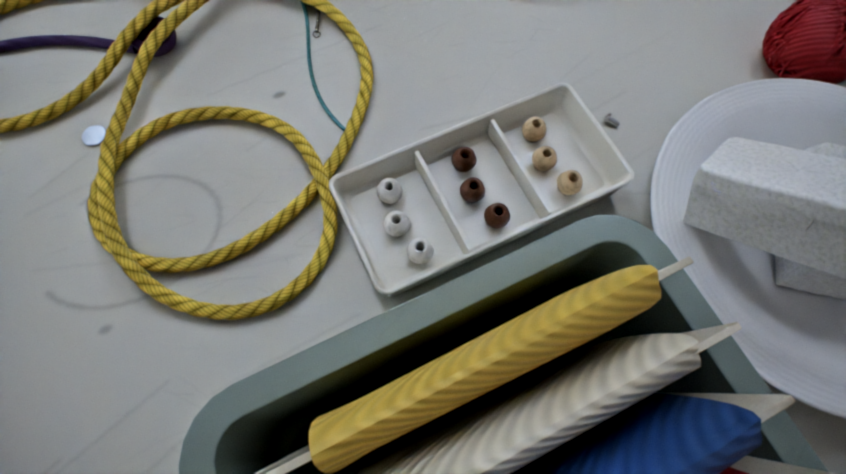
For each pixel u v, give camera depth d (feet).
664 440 0.531
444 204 0.995
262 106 1.163
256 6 1.282
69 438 0.885
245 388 0.672
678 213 0.946
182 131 1.134
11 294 0.984
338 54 1.224
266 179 1.089
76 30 1.244
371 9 1.282
